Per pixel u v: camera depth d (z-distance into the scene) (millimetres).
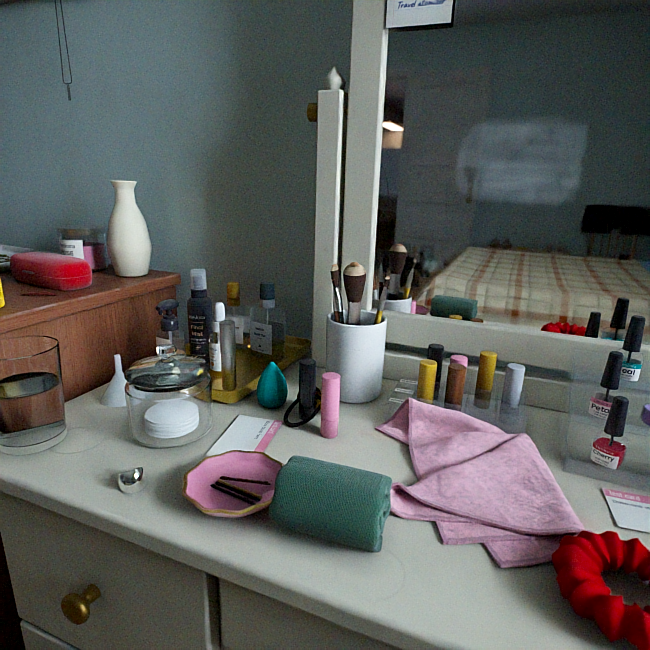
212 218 831
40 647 531
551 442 528
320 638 355
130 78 820
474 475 439
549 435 543
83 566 453
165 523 386
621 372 514
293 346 787
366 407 595
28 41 883
